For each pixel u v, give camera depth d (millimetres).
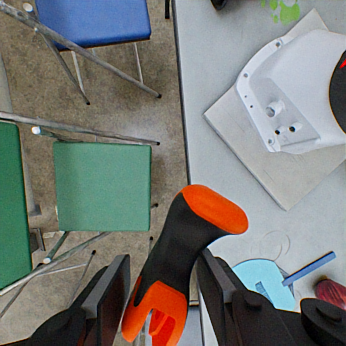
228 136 281
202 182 305
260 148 289
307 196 326
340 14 279
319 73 182
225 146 298
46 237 1002
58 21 465
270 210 324
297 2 271
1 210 334
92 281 64
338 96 169
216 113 274
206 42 270
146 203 565
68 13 464
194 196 57
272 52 257
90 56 490
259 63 258
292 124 221
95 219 559
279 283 349
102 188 545
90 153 526
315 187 325
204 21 265
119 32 482
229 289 50
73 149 520
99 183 542
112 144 530
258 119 272
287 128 243
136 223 573
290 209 328
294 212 329
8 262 352
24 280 390
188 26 264
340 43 181
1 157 326
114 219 564
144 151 538
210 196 56
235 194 314
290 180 303
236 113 277
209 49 272
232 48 274
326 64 179
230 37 271
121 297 66
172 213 74
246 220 57
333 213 337
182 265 72
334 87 170
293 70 198
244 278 340
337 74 168
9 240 350
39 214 974
